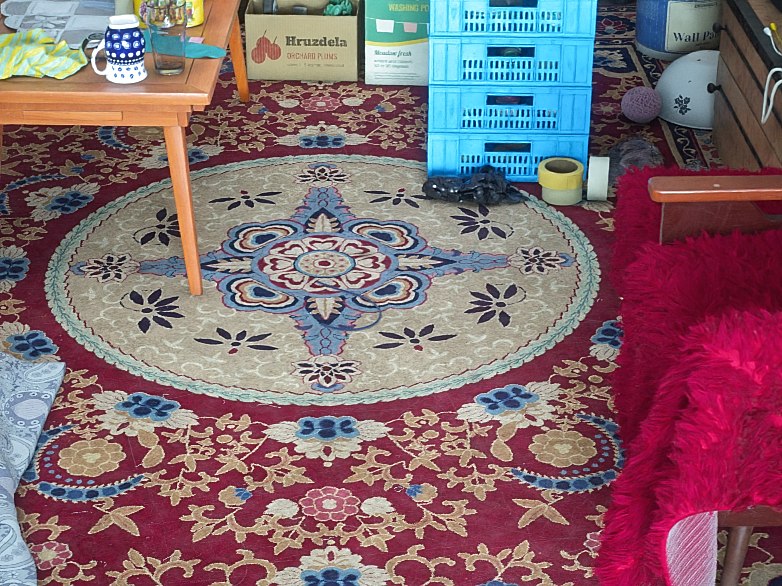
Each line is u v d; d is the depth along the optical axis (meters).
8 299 4.044
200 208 4.456
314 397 3.683
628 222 3.753
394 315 3.984
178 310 4.002
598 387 3.720
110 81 3.843
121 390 3.706
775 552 3.228
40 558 3.207
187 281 4.121
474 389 3.712
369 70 5.149
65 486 3.403
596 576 3.165
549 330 3.927
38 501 3.360
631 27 5.586
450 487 3.403
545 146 4.538
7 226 4.366
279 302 4.035
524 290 4.087
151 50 3.997
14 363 3.727
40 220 4.395
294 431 3.572
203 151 4.757
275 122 4.927
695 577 2.835
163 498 3.370
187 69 3.904
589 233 4.340
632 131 4.879
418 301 4.041
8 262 4.201
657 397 2.851
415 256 4.233
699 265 3.229
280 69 5.180
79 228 4.357
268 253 4.244
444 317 3.977
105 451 3.508
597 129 4.891
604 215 4.427
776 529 3.289
